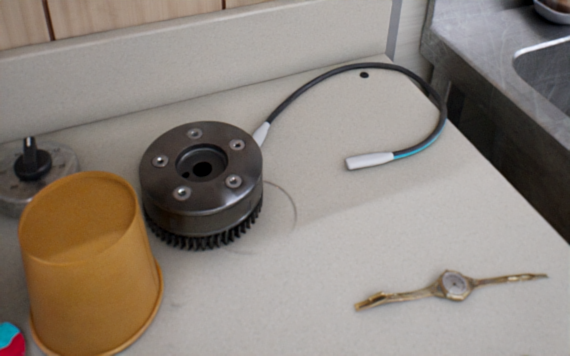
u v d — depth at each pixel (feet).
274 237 1.584
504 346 1.343
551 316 1.411
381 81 2.220
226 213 1.491
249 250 1.545
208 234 1.505
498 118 2.140
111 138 1.899
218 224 1.497
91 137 1.900
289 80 2.206
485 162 1.861
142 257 1.301
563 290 1.474
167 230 1.516
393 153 1.838
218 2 2.026
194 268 1.493
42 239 1.219
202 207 1.469
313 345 1.330
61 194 1.325
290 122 1.997
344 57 2.303
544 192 2.167
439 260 1.538
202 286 1.449
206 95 2.110
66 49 1.788
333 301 1.426
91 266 1.170
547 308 1.429
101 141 1.885
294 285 1.460
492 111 2.165
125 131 1.930
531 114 1.981
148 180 1.541
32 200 1.284
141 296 1.316
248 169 1.588
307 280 1.474
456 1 2.444
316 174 1.791
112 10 1.874
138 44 1.884
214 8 2.032
